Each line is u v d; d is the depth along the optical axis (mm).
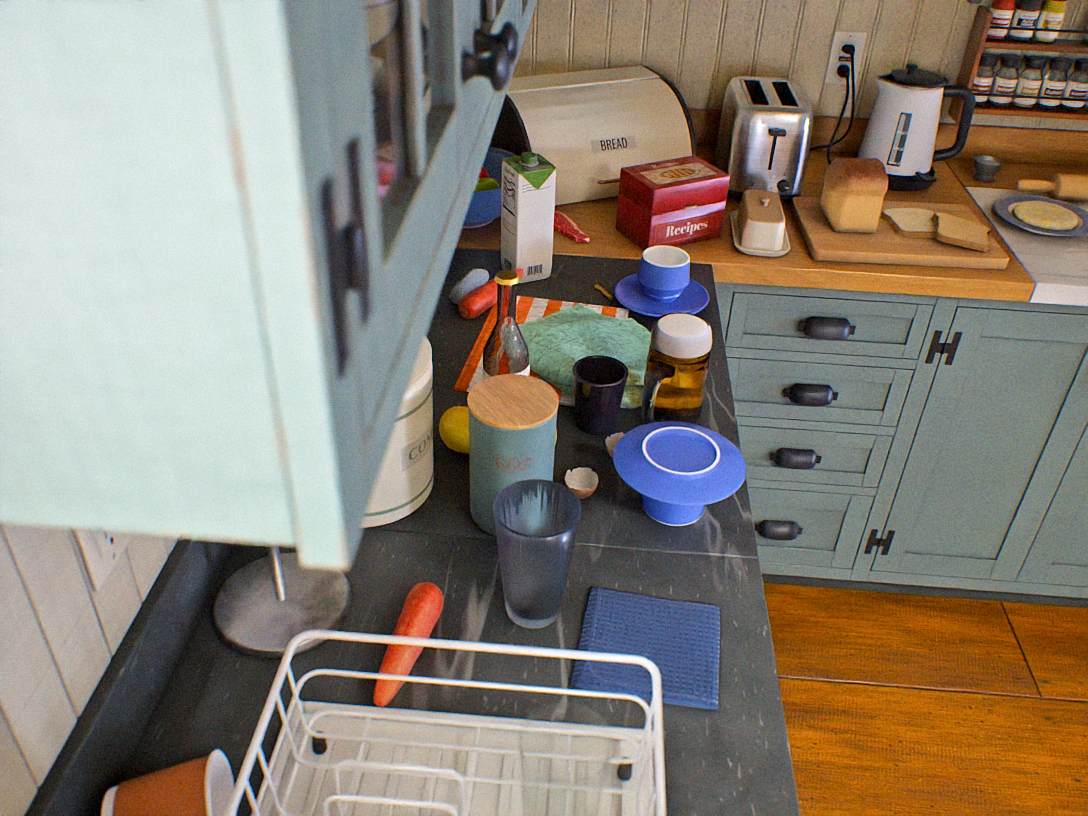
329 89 321
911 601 2310
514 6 932
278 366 338
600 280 1670
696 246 1794
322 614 1009
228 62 276
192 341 334
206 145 292
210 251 313
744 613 1047
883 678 2118
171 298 324
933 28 2073
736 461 1145
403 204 481
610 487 1214
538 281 1659
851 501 2084
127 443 364
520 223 1582
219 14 269
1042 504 2050
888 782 1906
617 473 1237
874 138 2038
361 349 390
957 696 2084
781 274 1743
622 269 1707
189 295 323
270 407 348
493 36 659
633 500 1194
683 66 2159
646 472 1116
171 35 273
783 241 1802
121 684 846
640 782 816
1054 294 1727
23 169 301
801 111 1869
